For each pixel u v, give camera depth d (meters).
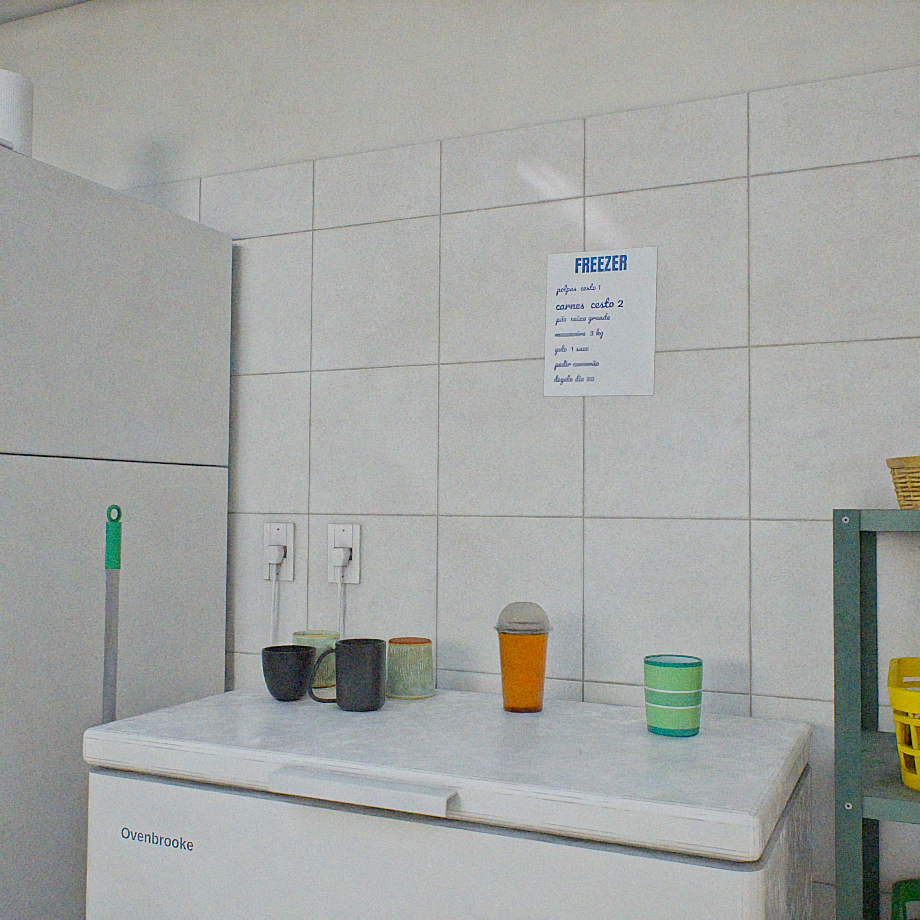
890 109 1.705
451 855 1.292
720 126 1.821
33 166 1.723
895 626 1.668
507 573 1.955
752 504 1.771
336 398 2.130
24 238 1.705
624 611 1.857
